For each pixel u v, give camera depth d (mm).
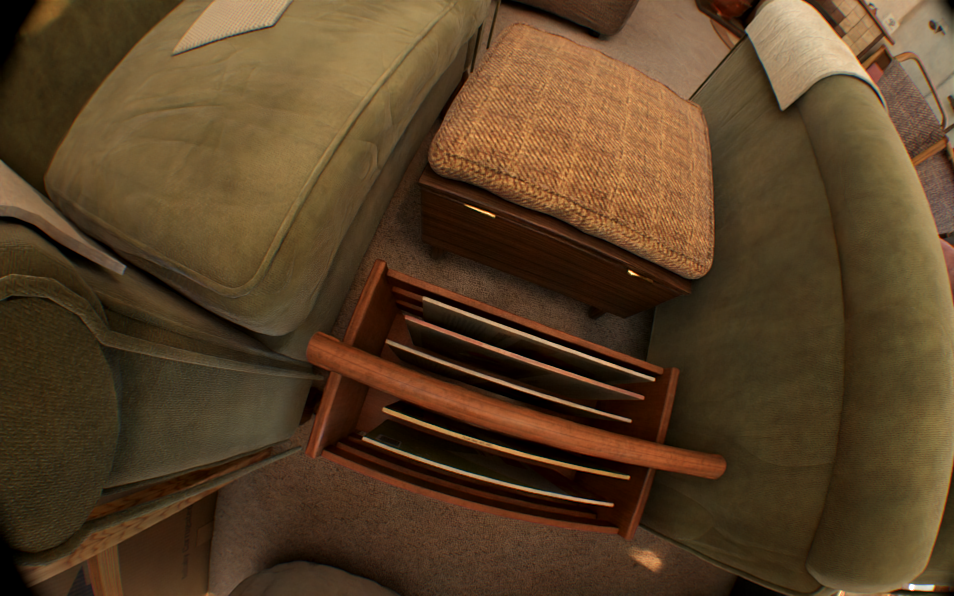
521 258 501
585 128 376
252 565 441
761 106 353
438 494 340
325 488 525
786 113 297
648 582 569
